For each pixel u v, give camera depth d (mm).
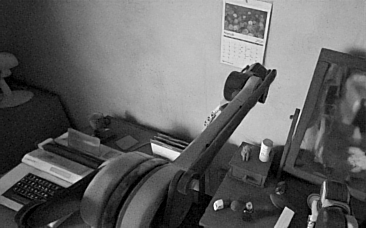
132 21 1036
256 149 1146
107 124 1330
